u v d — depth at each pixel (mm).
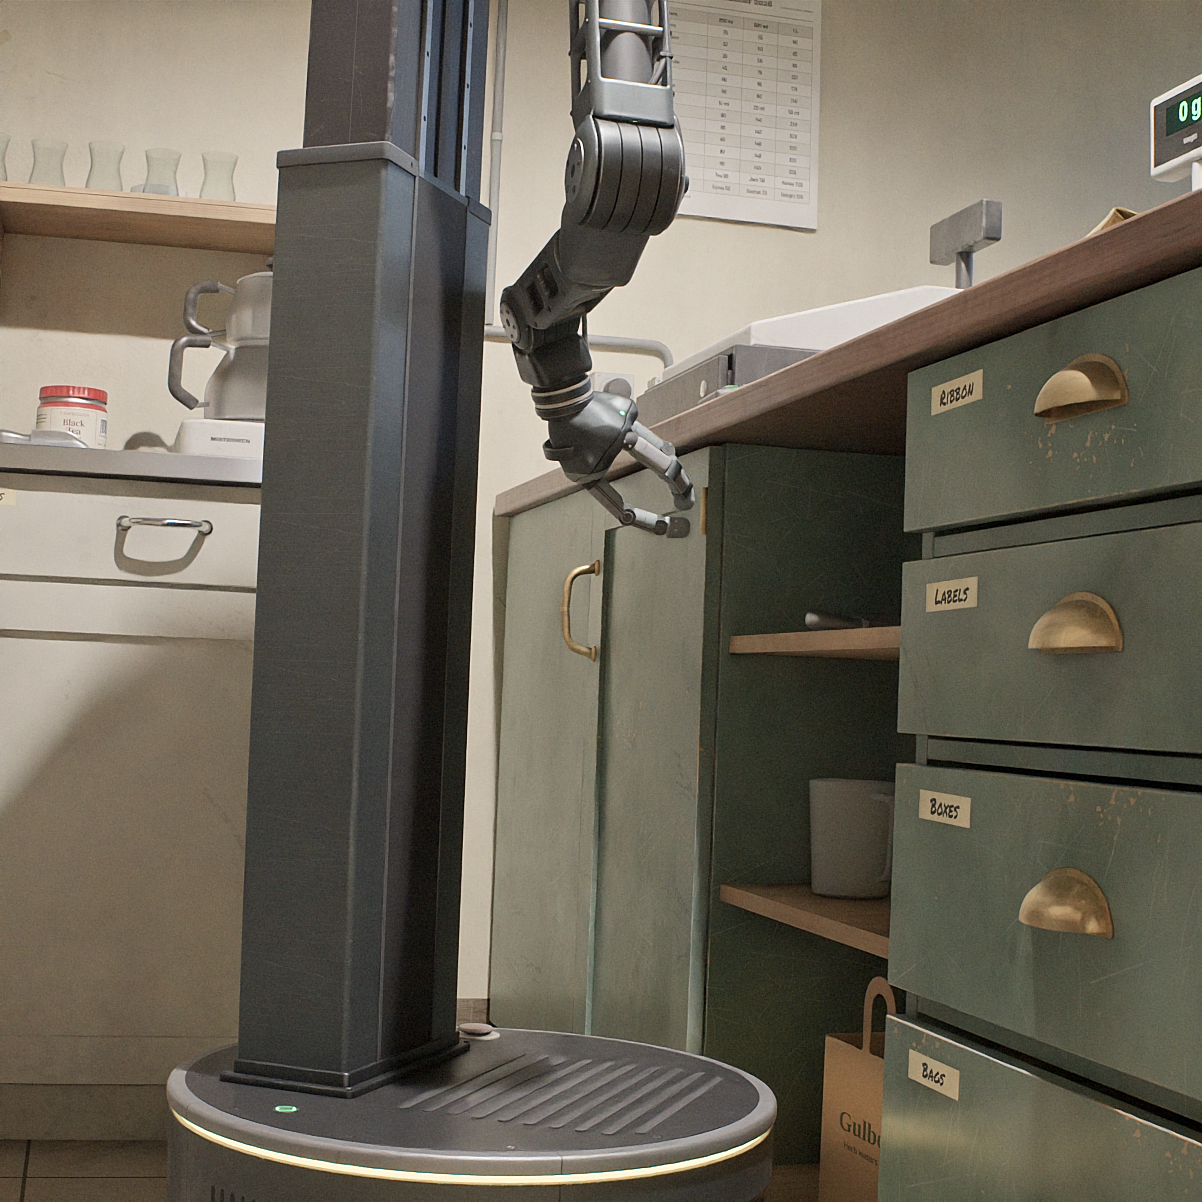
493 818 2868
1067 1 3180
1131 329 1138
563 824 2446
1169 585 1085
